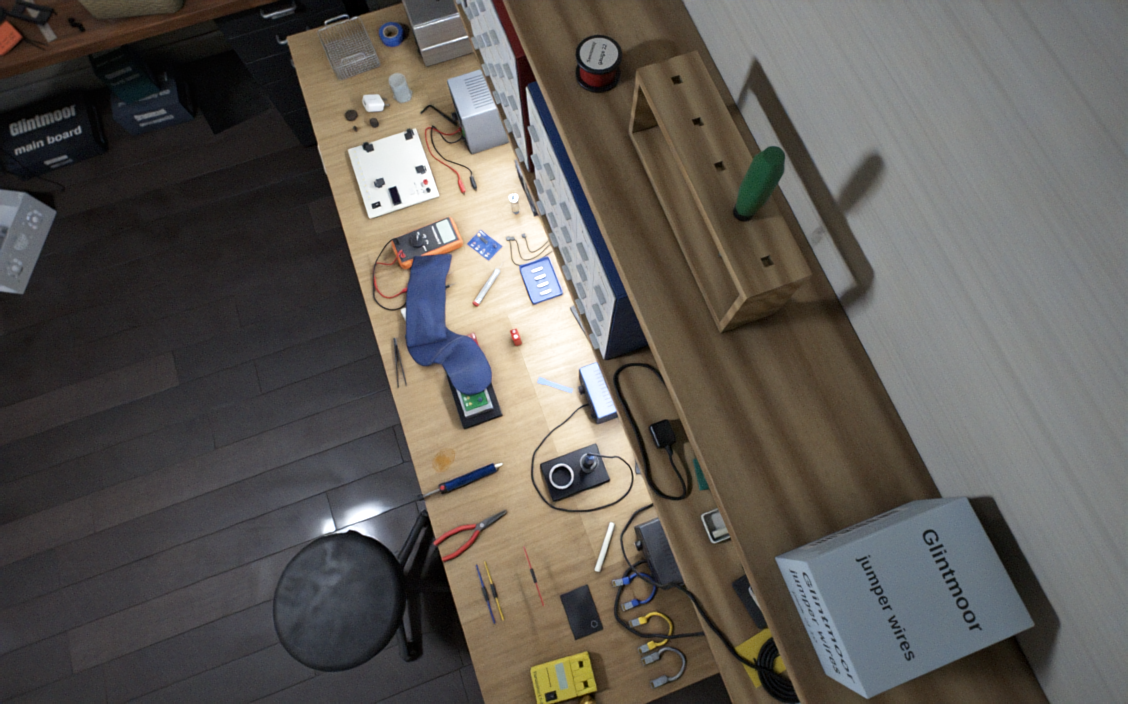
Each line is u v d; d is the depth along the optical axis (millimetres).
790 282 500
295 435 2183
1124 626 403
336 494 2127
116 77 2314
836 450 558
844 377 576
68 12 1764
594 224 769
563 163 792
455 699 1953
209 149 2502
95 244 2385
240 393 2225
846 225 545
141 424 2193
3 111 2525
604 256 757
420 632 2007
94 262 2365
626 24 687
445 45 1533
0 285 2330
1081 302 353
